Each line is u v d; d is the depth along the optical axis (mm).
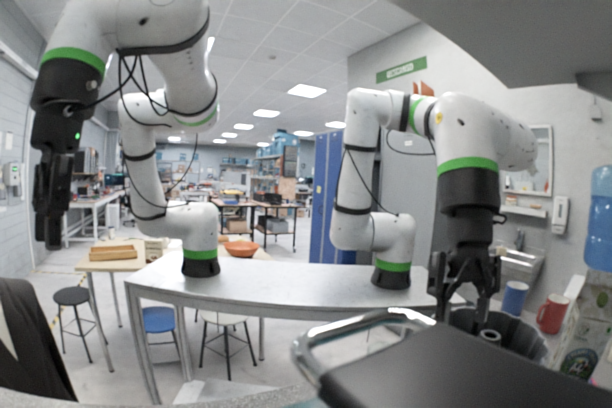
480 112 330
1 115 1517
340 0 2118
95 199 3884
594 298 170
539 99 1296
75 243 3805
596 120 884
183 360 1202
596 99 850
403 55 2538
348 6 2207
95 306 1220
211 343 1856
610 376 177
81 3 205
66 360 1194
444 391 77
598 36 88
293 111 7038
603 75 128
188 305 776
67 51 207
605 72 124
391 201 2179
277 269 1061
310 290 867
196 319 2142
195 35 295
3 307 363
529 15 124
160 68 351
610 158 818
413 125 711
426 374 89
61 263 2814
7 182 1744
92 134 5128
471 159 321
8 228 1833
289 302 770
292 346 121
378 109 731
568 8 87
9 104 1632
